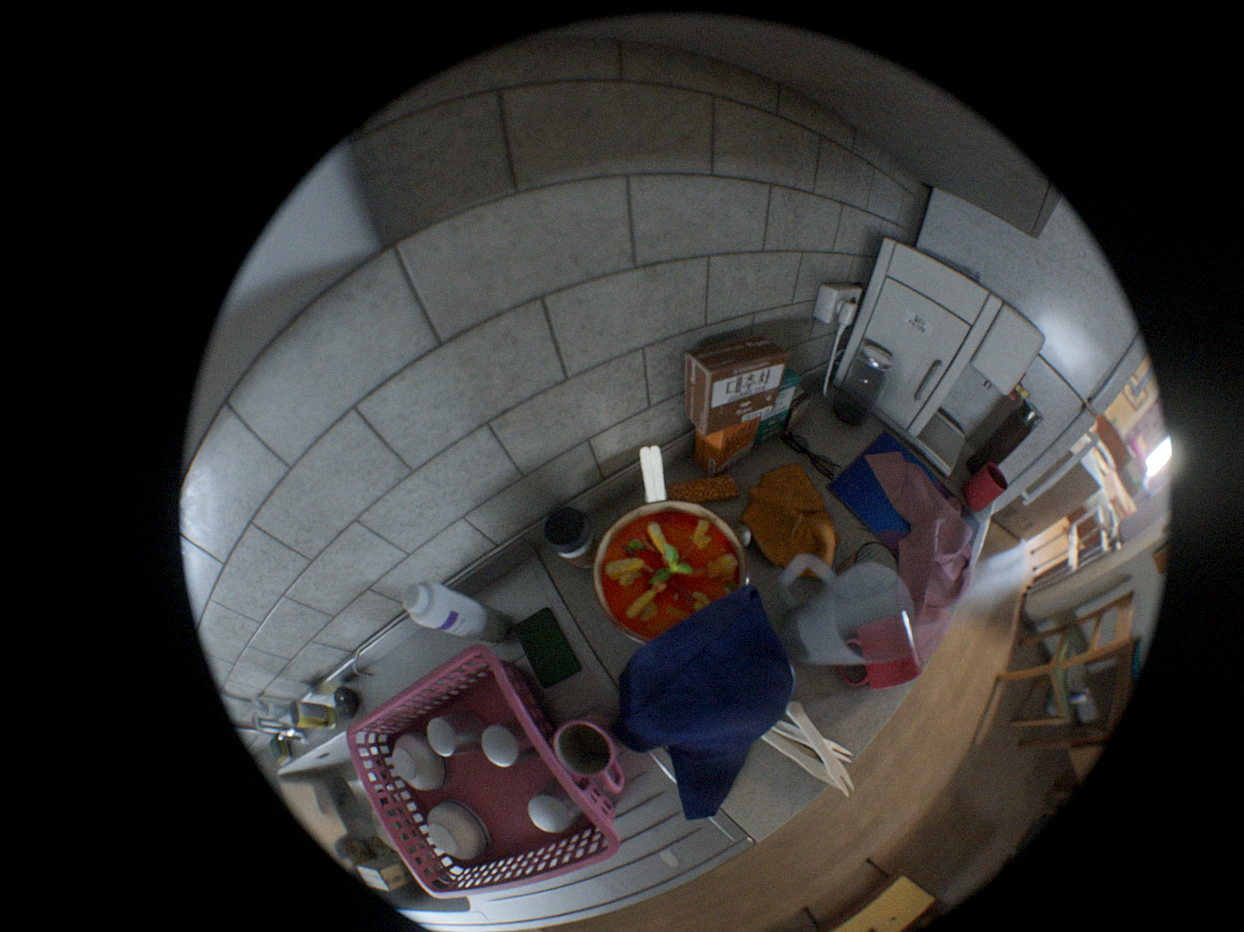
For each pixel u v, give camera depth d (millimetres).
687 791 269
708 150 155
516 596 418
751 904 437
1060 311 186
